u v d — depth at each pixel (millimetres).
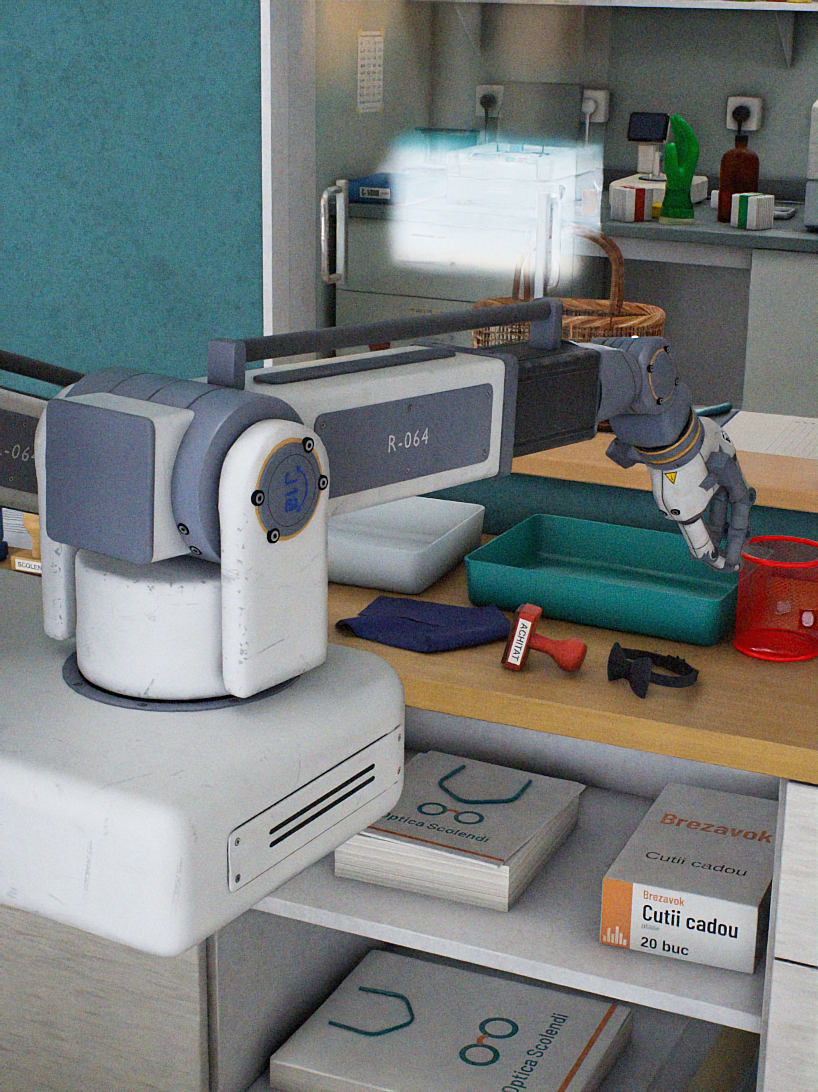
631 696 1698
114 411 1082
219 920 1035
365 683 1168
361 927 1880
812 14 4982
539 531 2070
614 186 4918
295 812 1082
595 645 1822
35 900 1048
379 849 1936
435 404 1280
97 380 1153
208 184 2208
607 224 4677
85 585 1137
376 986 2182
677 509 1634
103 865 1014
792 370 4597
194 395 1112
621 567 2035
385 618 1852
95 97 2242
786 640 1830
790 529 2017
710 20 5099
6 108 2299
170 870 996
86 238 2299
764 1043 1705
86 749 1066
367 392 1219
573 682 1728
